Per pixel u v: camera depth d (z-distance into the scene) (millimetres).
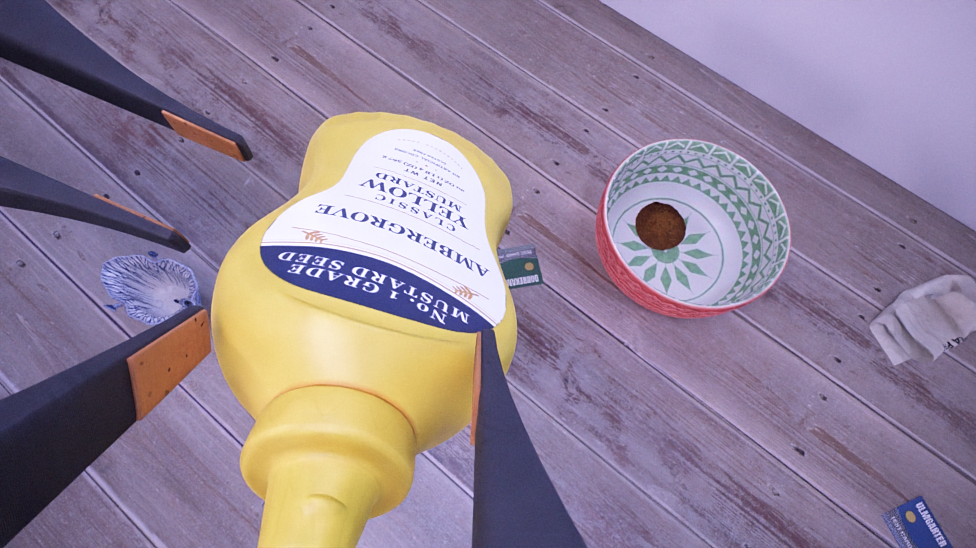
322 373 116
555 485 533
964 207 651
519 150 676
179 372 118
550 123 694
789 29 627
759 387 579
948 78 557
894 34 559
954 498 547
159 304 565
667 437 555
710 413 567
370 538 507
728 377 582
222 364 137
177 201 626
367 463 112
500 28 749
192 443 530
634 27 762
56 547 492
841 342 603
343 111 684
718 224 616
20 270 586
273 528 100
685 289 593
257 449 110
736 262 593
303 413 109
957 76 551
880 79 603
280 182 642
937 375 595
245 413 543
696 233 621
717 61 724
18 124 653
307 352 118
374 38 731
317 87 696
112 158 643
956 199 650
